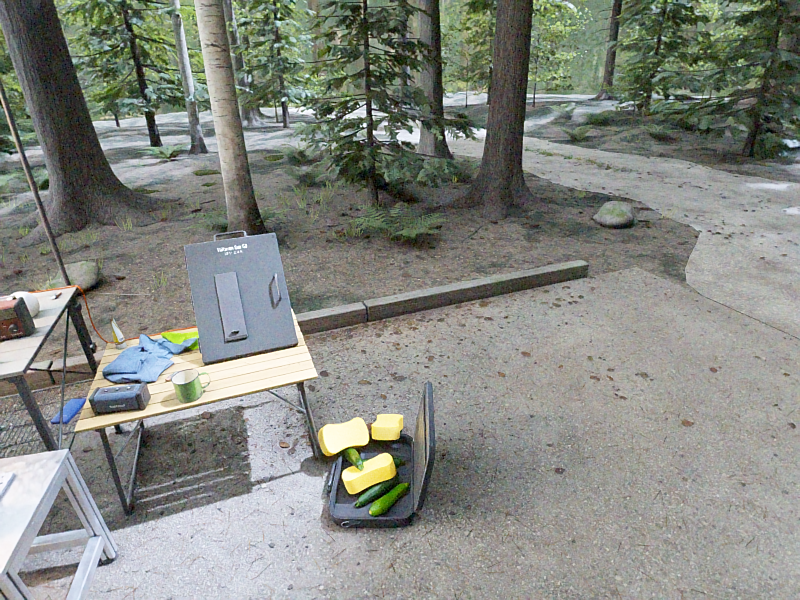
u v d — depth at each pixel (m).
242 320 1.736
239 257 1.807
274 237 1.868
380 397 2.213
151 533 1.546
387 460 1.679
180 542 1.514
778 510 1.538
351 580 1.387
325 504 1.651
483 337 2.699
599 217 4.605
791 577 1.320
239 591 1.359
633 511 1.575
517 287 3.252
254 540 1.520
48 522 1.582
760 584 1.309
